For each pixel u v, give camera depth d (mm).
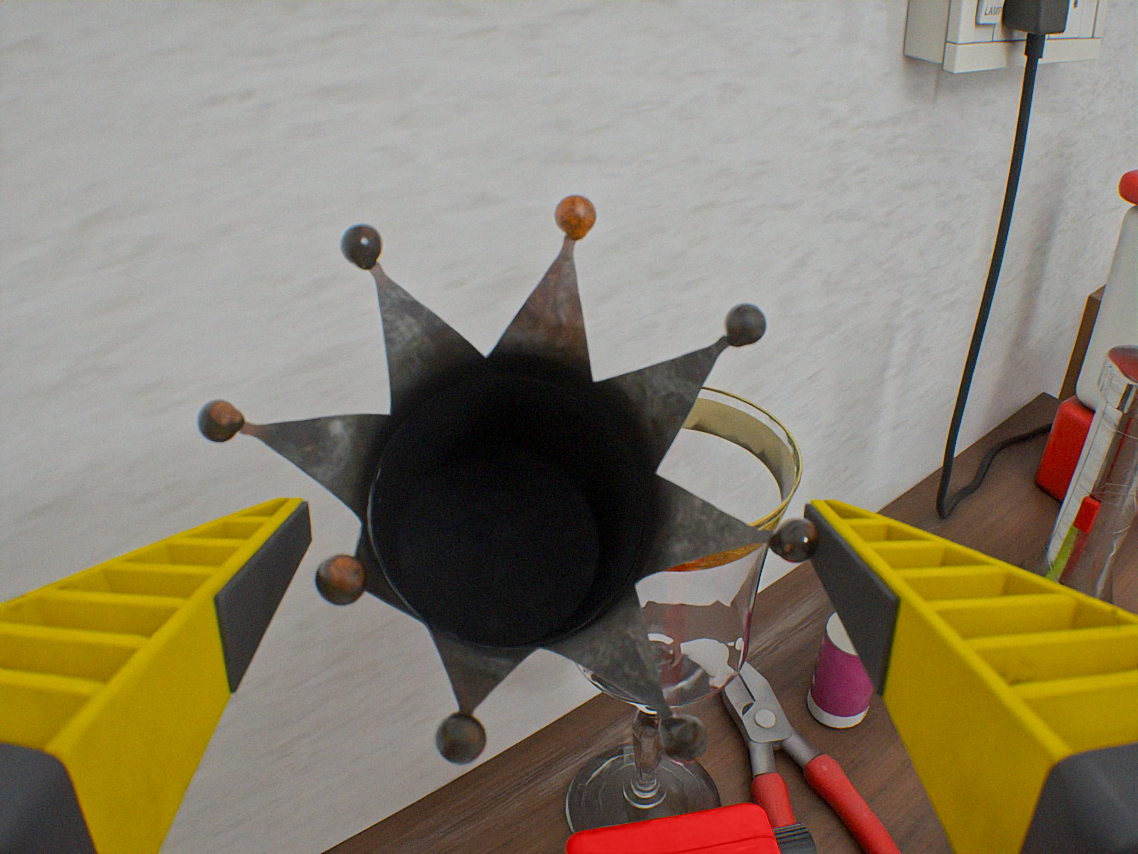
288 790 347
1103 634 90
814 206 387
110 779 73
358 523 307
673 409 149
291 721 330
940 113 419
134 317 223
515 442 220
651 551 150
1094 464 421
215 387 248
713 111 322
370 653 341
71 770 66
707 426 318
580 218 148
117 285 215
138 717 80
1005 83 448
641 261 335
